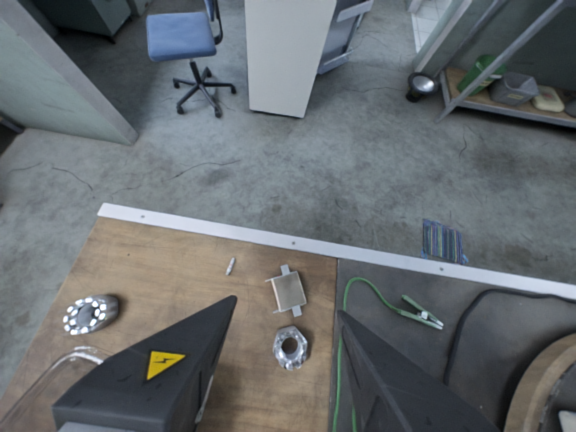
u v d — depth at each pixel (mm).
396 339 293
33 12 1597
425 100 1822
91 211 1225
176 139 1462
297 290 284
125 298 289
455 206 1436
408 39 2154
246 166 1425
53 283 1070
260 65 1226
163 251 317
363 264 330
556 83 1770
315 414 258
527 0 1341
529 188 1546
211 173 1383
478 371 286
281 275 317
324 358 281
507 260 1316
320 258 332
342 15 1333
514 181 1560
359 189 1427
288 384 267
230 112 1594
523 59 1646
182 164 1391
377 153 1557
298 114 1571
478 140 1690
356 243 1280
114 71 1660
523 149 1692
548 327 316
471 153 1631
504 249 1343
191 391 53
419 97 1713
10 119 1345
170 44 1149
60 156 1343
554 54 1584
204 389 62
